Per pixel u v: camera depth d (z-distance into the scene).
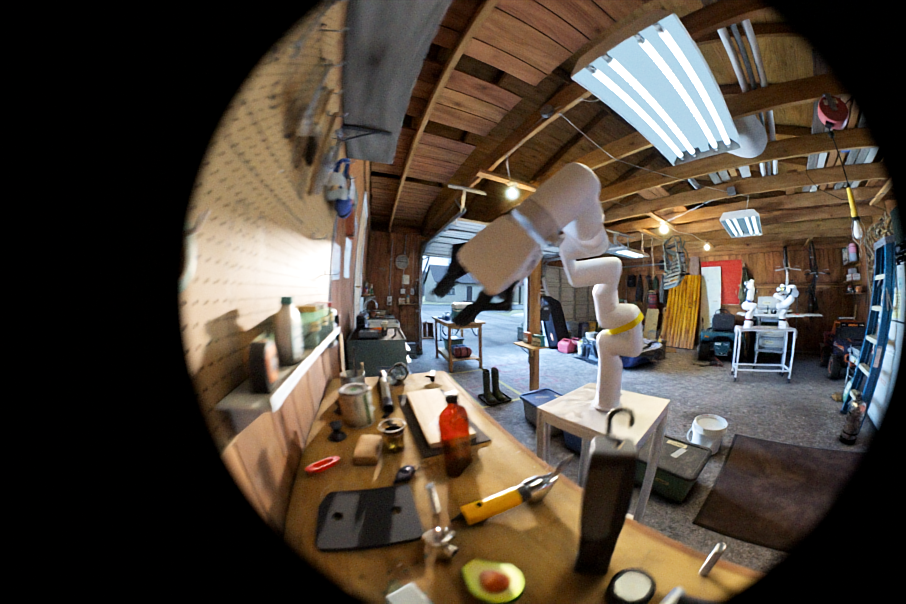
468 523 0.294
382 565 0.164
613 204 5.363
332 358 0.941
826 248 3.057
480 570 0.193
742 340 3.523
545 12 0.705
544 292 6.669
